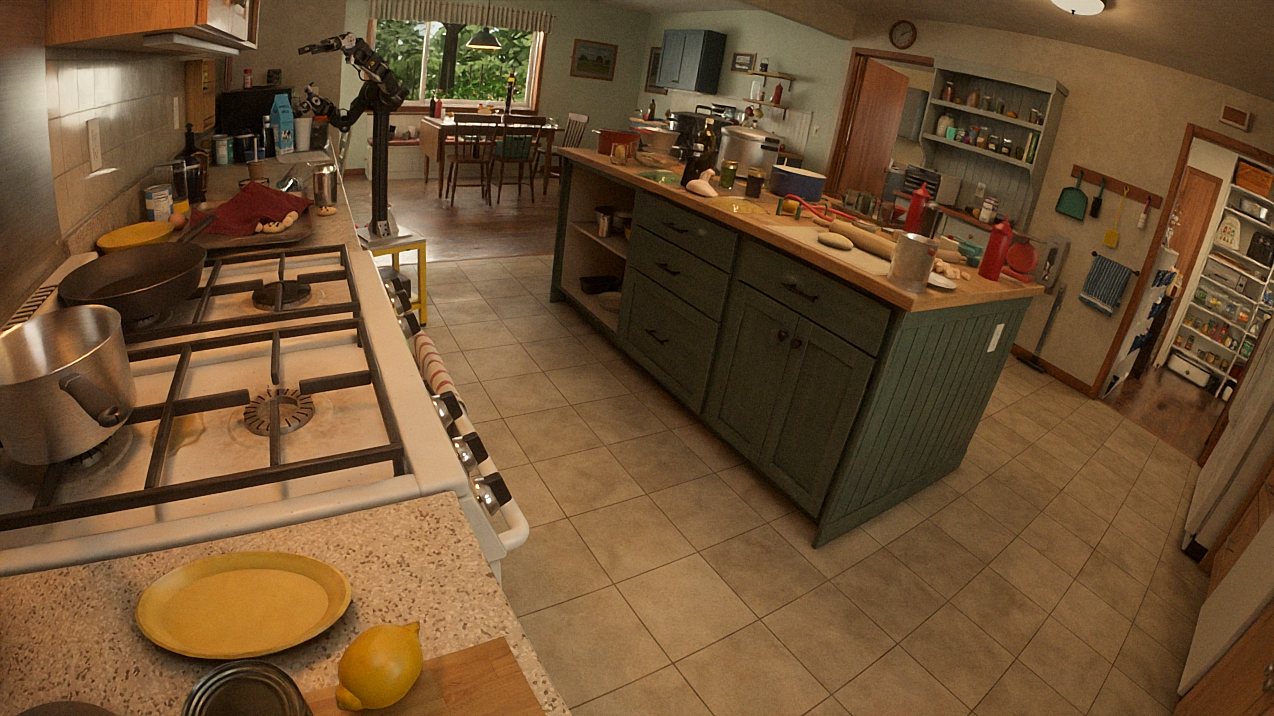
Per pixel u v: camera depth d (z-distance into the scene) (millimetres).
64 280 551
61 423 332
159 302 606
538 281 3580
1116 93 2884
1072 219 3385
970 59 3752
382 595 379
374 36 5388
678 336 2284
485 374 2455
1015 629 1535
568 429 2195
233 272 860
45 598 254
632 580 1574
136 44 758
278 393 570
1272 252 3547
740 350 1986
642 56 7356
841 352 1605
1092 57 2951
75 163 668
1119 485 2429
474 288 3319
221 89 2171
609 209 3099
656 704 1222
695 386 2224
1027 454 2584
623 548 1683
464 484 514
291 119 1976
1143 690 1280
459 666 341
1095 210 3172
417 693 315
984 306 1709
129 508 344
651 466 2075
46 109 520
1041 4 2550
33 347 377
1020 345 3903
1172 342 4605
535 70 6727
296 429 536
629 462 2074
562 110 7140
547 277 3671
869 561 1776
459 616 380
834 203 2477
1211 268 4135
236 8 959
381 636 299
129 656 255
